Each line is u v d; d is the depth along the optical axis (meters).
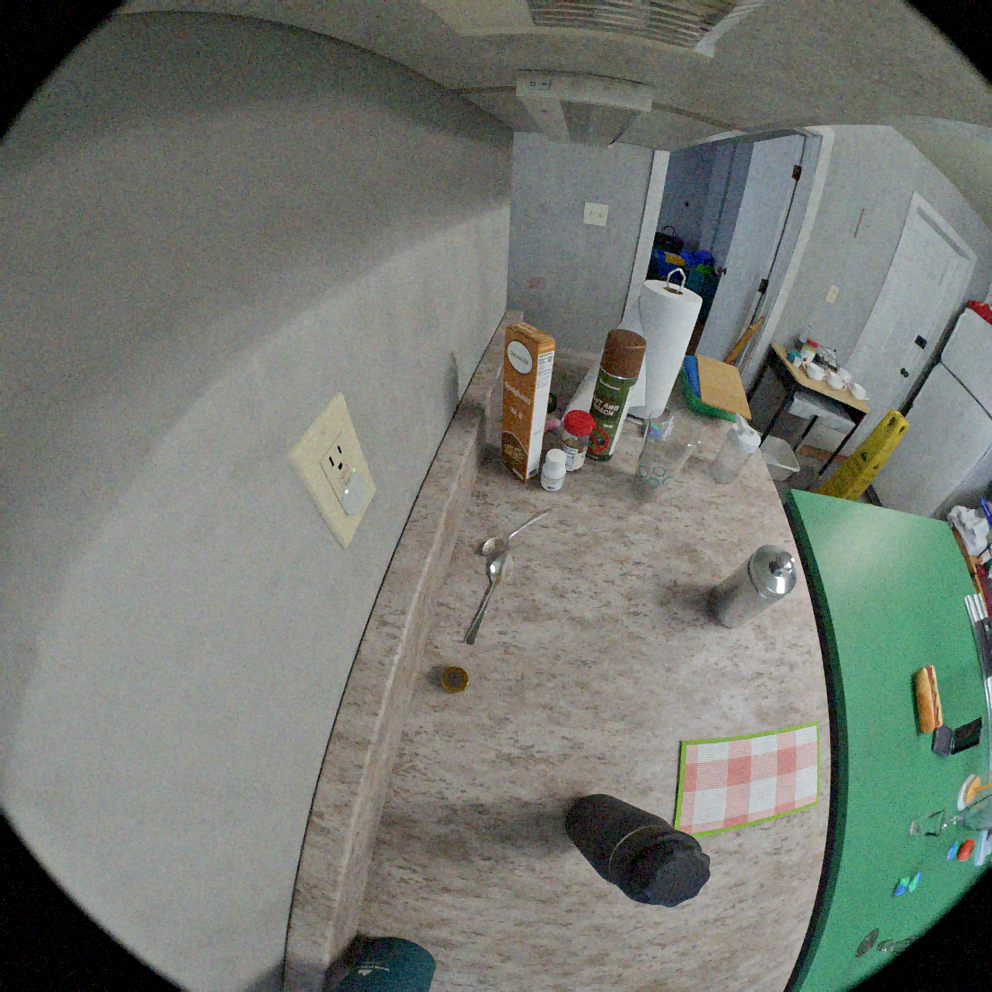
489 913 0.172
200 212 0.079
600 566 0.499
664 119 0.264
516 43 0.116
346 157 0.153
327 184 0.150
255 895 0.073
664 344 0.597
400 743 0.319
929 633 0.366
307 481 0.209
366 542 0.319
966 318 0.741
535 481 0.605
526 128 0.484
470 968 0.103
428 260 0.337
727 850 0.205
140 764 0.056
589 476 0.619
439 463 0.486
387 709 0.278
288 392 0.181
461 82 0.203
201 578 0.124
